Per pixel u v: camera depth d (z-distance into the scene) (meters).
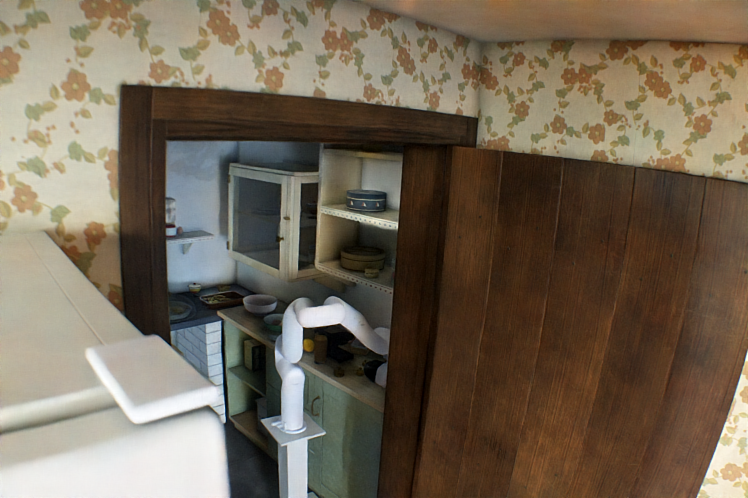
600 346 1.190
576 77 1.308
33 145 0.707
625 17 0.982
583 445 1.234
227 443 3.027
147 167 0.853
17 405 0.256
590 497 1.221
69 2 0.695
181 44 0.859
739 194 0.921
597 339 1.194
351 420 2.243
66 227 0.773
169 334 0.942
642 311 1.106
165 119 0.860
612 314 1.163
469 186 1.429
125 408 0.264
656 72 1.147
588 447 1.224
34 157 0.712
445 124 1.429
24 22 0.650
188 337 3.262
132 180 0.837
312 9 1.048
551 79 1.362
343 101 1.149
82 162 0.774
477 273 1.439
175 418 0.281
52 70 0.704
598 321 1.190
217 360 3.140
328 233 2.568
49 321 0.385
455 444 1.551
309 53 1.068
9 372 0.291
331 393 2.315
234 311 3.033
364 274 2.404
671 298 1.053
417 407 1.704
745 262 0.923
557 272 1.261
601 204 1.160
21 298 0.427
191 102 0.889
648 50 1.152
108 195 0.820
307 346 2.519
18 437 0.231
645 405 1.108
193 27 0.868
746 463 1.034
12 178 0.691
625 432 1.147
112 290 0.853
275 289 3.342
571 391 1.254
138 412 0.259
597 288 1.186
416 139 1.352
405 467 1.793
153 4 0.802
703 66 1.057
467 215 1.444
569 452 1.265
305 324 1.966
